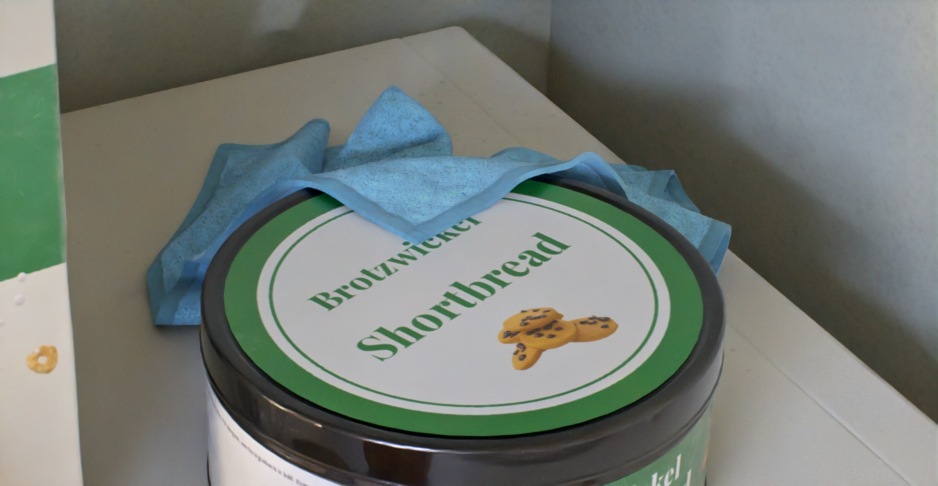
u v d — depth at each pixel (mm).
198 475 888
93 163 1080
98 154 1087
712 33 1169
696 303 859
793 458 913
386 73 1165
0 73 719
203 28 1194
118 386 934
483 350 829
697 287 868
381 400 801
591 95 1287
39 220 752
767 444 920
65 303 773
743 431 926
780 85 1128
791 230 1150
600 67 1272
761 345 977
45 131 737
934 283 1059
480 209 906
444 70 1170
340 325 838
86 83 1175
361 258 876
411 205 904
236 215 941
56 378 786
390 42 1193
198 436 909
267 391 802
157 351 956
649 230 901
